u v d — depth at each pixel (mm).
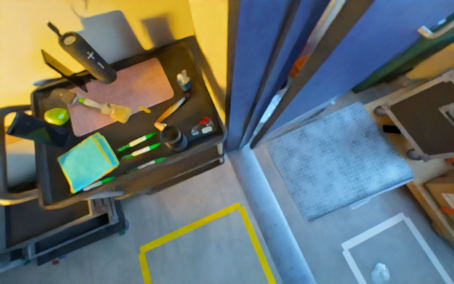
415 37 702
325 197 1290
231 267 1189
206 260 1202
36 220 993
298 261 1194
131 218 1285
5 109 560
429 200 1200
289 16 306
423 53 1086
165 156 558
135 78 647
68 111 607
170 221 1278
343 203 1264
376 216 1285
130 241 1239
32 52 523
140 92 628
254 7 261
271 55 396
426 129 1075
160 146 568
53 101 620
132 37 604
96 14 500
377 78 1342
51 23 433
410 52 1090
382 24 375
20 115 438
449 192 1095
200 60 828
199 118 598
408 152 1277
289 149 1412
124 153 561
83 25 512
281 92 1607
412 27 532
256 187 1344
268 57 399
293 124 1293
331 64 445
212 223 1273
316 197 1299
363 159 1316
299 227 1264
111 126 590
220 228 1263
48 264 1197
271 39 345
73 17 485
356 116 1400
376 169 1287
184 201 1320
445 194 1119
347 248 1221
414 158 1252
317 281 1164
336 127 1401
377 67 905
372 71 942
